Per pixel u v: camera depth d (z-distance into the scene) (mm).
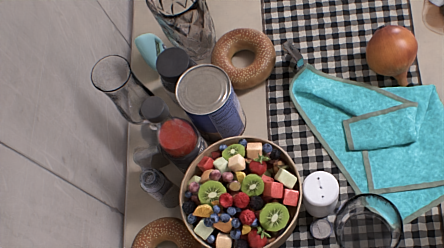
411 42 720
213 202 645
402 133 728
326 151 754
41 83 589
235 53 822
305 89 772
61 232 604
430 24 802
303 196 669
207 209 644
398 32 719
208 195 647
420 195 718
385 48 718
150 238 709
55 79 621
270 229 645
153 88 818
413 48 722
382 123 741
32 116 565
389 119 740
